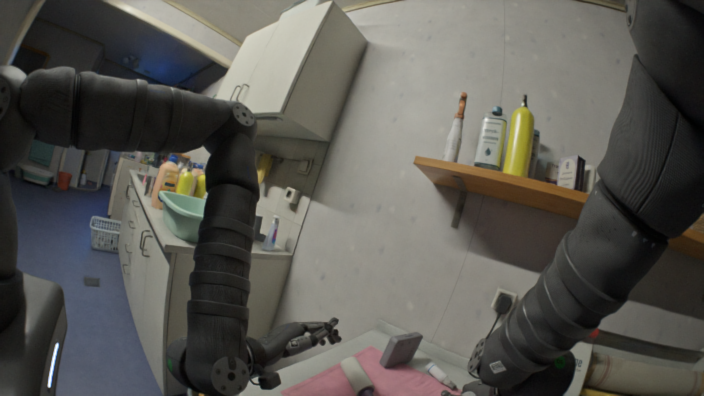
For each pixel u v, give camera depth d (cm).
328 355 58.2
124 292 135.3
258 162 138.4
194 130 28.3
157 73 347.6
